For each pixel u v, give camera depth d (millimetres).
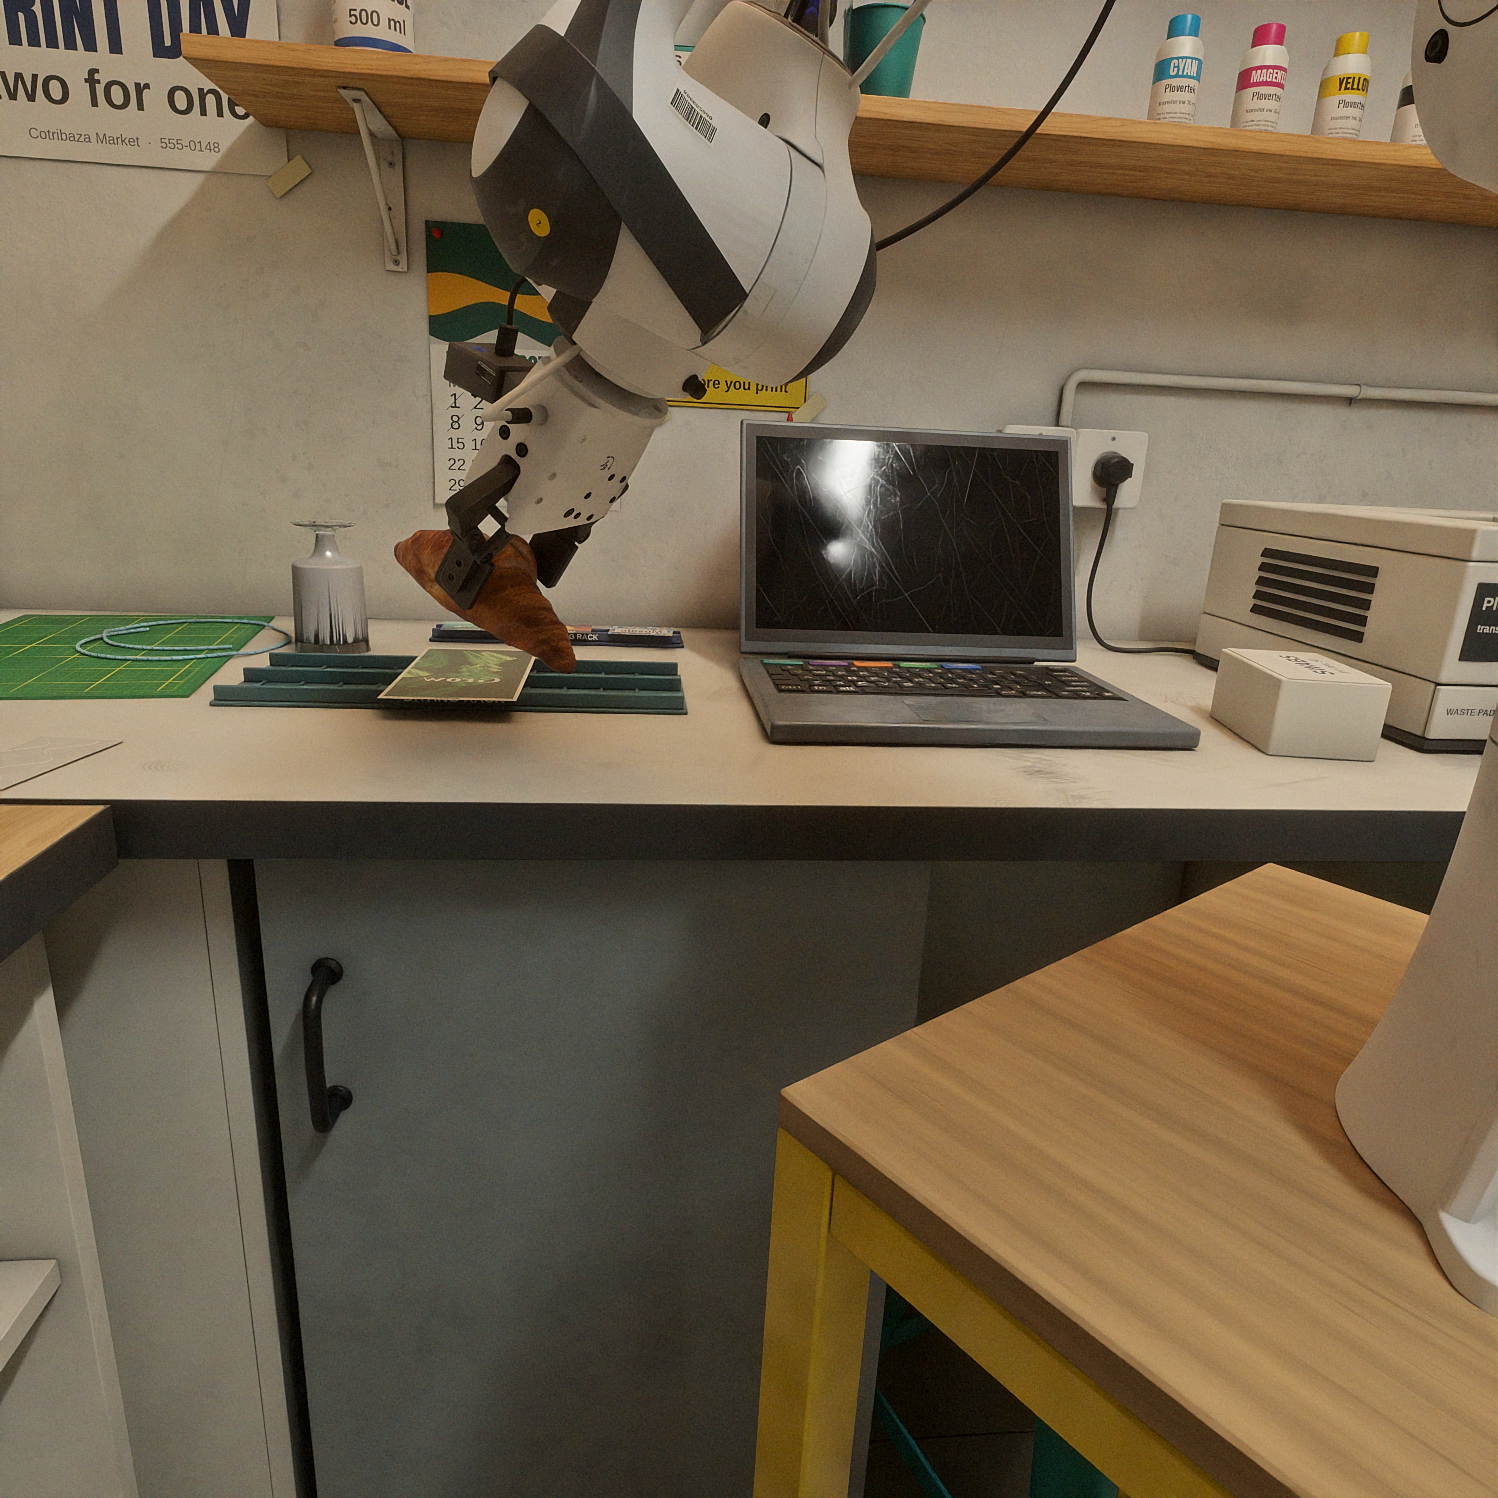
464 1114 696
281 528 1100
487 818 592
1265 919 512
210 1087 690
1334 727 756
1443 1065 310
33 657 870
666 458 1121
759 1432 402
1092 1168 325
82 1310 620
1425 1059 319
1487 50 228
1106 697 846
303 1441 818
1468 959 309
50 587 1093
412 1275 730
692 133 394
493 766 654
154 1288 733
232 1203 719
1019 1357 288
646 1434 798
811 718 738
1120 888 1342
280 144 993
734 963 684
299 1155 692
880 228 1075
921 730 738
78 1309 619
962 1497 1121
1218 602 1069
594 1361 771
